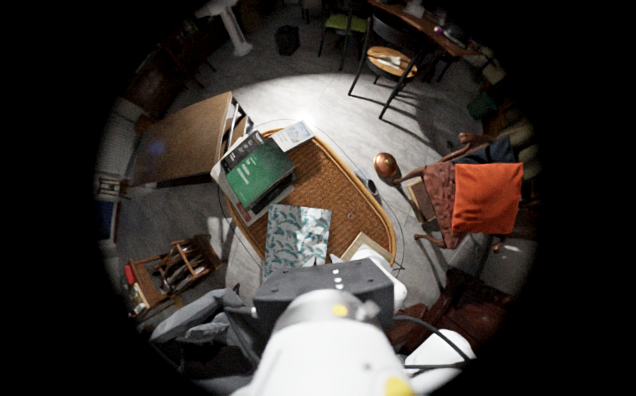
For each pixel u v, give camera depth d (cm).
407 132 112.0
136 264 54.1
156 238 105.2
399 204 105.8
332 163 59.5
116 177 94.6
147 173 66.7
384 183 107.6
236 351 50.5
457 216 55.1
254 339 64.3
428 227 103.4
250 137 55.1
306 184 58.5
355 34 79.0
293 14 141.9
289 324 5.7
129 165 113.1
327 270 13.9
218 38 120.4
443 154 109.7
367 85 117.7
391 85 118.0
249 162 47.6
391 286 9.1
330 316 5.8
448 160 65.2
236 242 104.7
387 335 92.3
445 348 7.9
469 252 99.1
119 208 108.3
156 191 110.8
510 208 32.4
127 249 103.3
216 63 128.8
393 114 114.0
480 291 56.4
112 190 82.8
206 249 88.3
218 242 104.7
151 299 49.9
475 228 47.5
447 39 40.2
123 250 103.0
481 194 41.6
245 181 46.9
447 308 76.7
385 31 43.3
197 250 85.5
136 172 67.4
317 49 125.3
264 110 115.9
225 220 106.5
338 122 113.3
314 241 54.7
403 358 11.4
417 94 117.0
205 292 99.6
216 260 90.4
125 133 85.3
